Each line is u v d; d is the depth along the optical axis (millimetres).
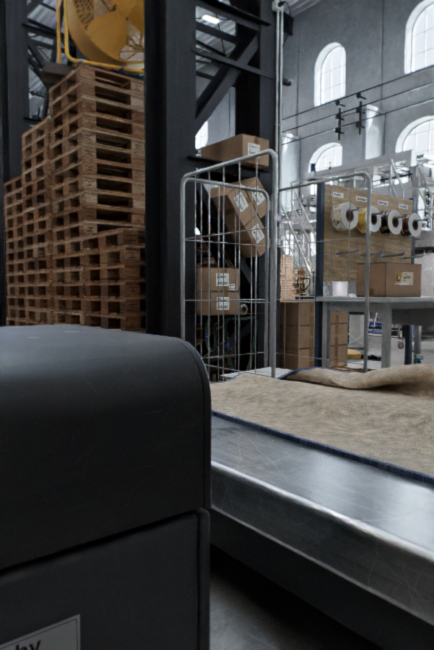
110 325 4731
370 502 310
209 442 277
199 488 275
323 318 3368
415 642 274
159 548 261
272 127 4719
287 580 346
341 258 3513
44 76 5280
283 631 330
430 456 384
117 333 326
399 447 406
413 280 3176
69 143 5248
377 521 285
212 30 4649
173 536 266
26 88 7085
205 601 282
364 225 3511
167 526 265
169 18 4008
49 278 5716
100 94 5272
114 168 5319
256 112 4840
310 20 20005
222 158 4544
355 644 318
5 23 7176
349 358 7137
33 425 219
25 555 220
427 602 251
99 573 242
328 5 19314
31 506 220
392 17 17298
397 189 12781
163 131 4327
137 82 5308
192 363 276
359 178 15133
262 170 4617
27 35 7055
